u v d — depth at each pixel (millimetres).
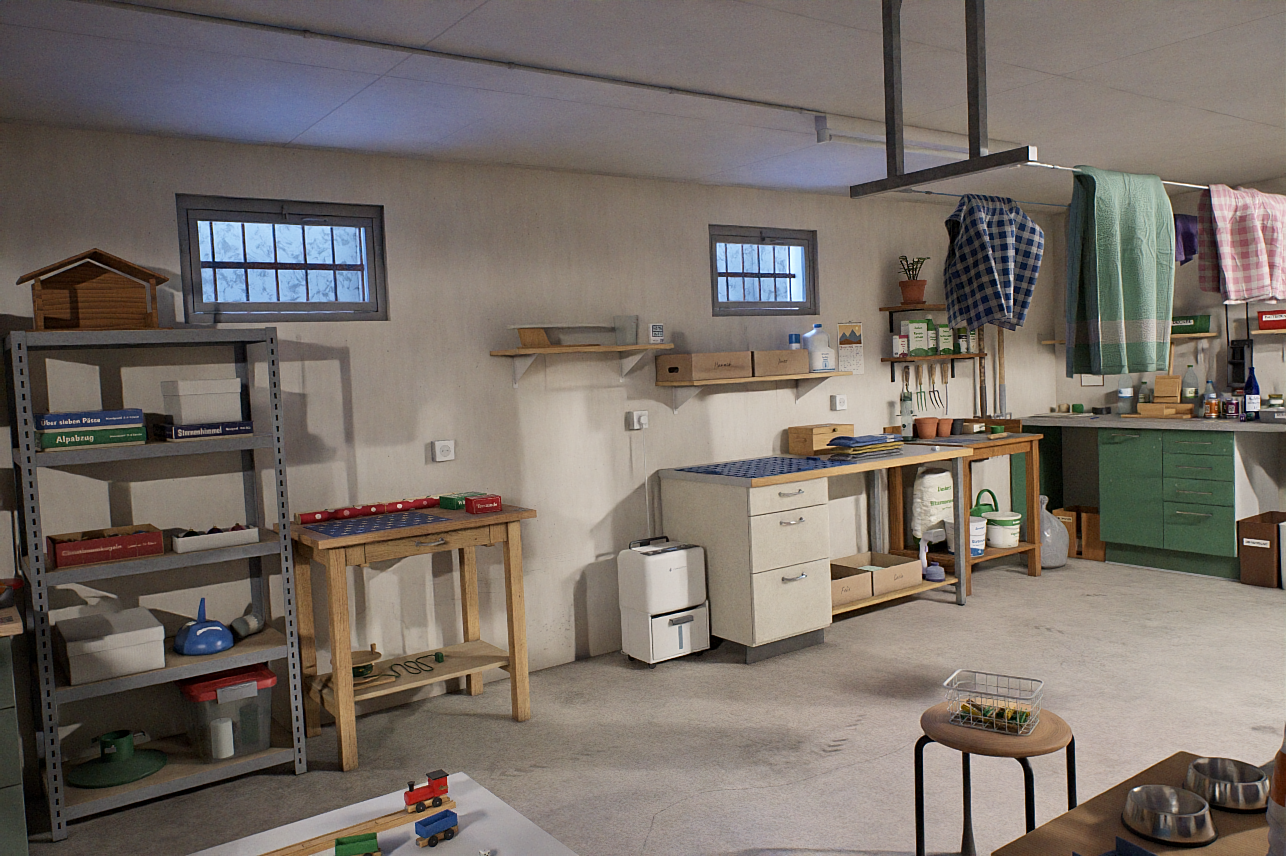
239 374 3747
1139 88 3534
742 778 3270
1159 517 5848
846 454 4916
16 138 3319
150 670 3204
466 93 3201
